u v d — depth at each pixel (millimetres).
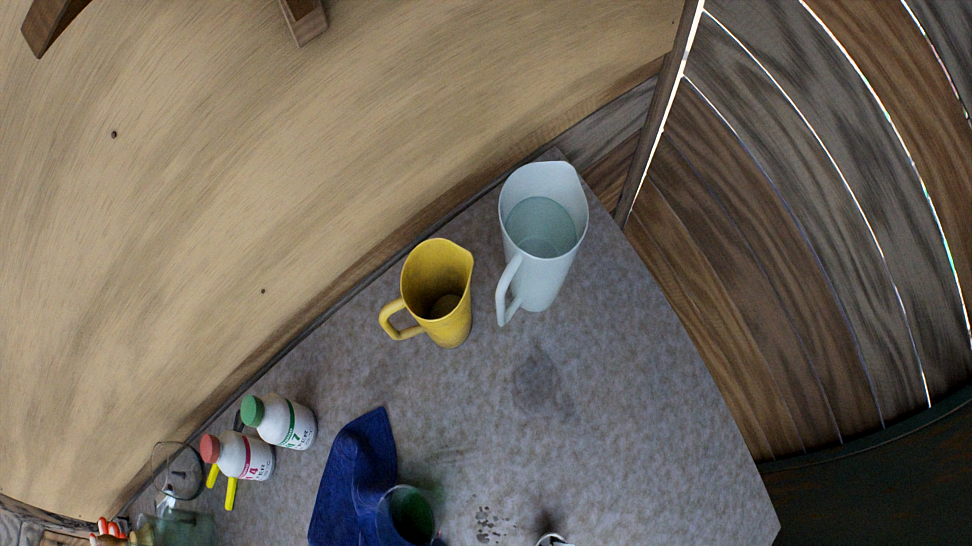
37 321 119
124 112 151
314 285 478
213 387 449
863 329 340
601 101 649
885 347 270
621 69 579
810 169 415
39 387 134
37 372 128
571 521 365
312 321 555
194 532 381
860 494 259
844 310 397
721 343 918
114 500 390
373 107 352
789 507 510
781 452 708
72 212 136
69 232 140
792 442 649
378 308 499
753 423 838
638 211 1123
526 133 553
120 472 355
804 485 498
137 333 276
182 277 298
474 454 411
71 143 110
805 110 377
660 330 435
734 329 835
